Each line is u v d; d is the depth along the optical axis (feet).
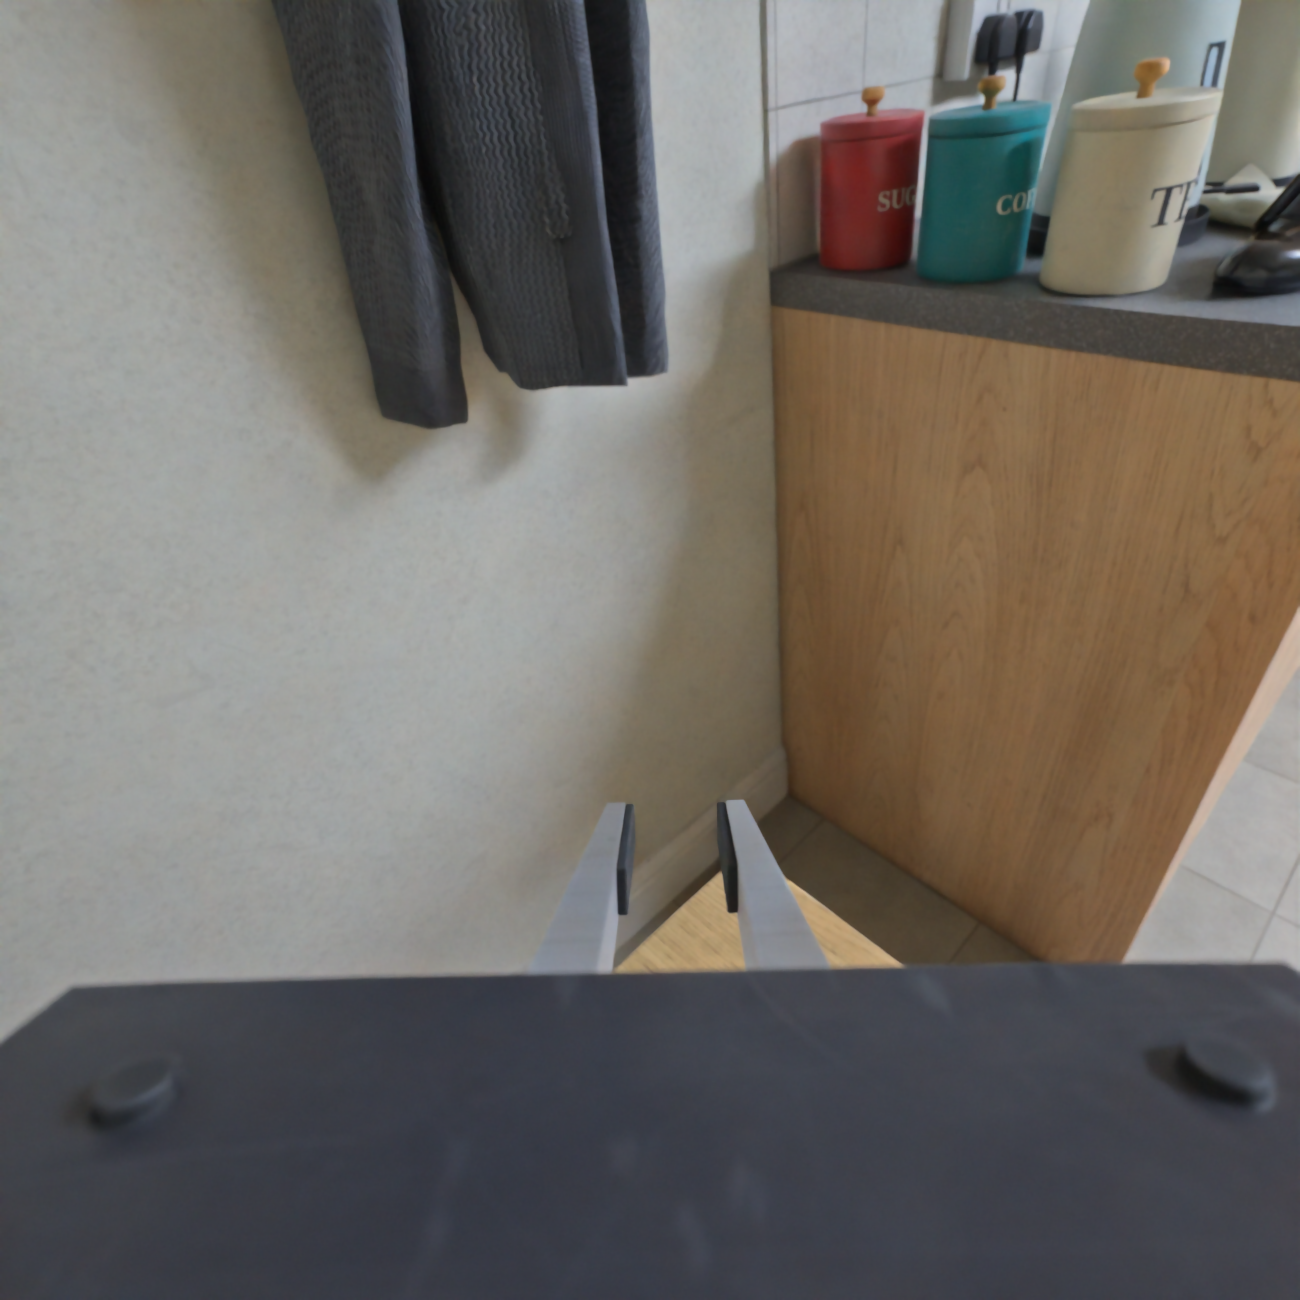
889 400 2.732
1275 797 4.218
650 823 3.746
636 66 1.687
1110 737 2.733
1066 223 2.143
